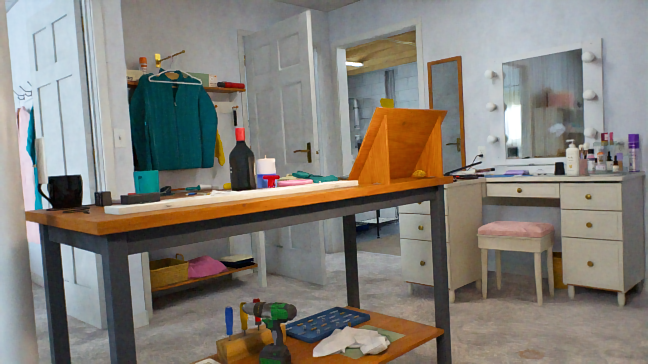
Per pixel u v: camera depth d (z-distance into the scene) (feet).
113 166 9.502
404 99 27.857
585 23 10.651
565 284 10.047
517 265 12.159
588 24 10.611
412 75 27.337
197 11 12.878
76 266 10.488
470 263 10.598
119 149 9.627
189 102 11.971
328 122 16.186
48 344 9.185
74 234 4.209
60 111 10.336
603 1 10.369
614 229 9.249
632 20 10.023
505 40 11.948
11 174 3.801
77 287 10.430
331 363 5.722
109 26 9.492
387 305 10.322
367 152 5.872
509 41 11.880
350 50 23.774
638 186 9.875
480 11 12.346
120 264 3.625
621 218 9.156
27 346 3.876
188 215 3.903
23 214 3.904
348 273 7.816
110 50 9.506
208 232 4.179
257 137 13.751
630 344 7.646
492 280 11.769
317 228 12.084
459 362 7.365
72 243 4.267
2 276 3.765
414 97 27.362
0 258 3.757
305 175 6.475
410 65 27.377
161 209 4.042
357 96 30.364
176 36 12.471
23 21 13.170
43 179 4.036
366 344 5.999
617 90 10.319
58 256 4.841
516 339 8.109
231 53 13.600
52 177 4.709
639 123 10.084
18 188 3.857
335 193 5.042
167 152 11.609
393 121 5.864
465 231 10.455
